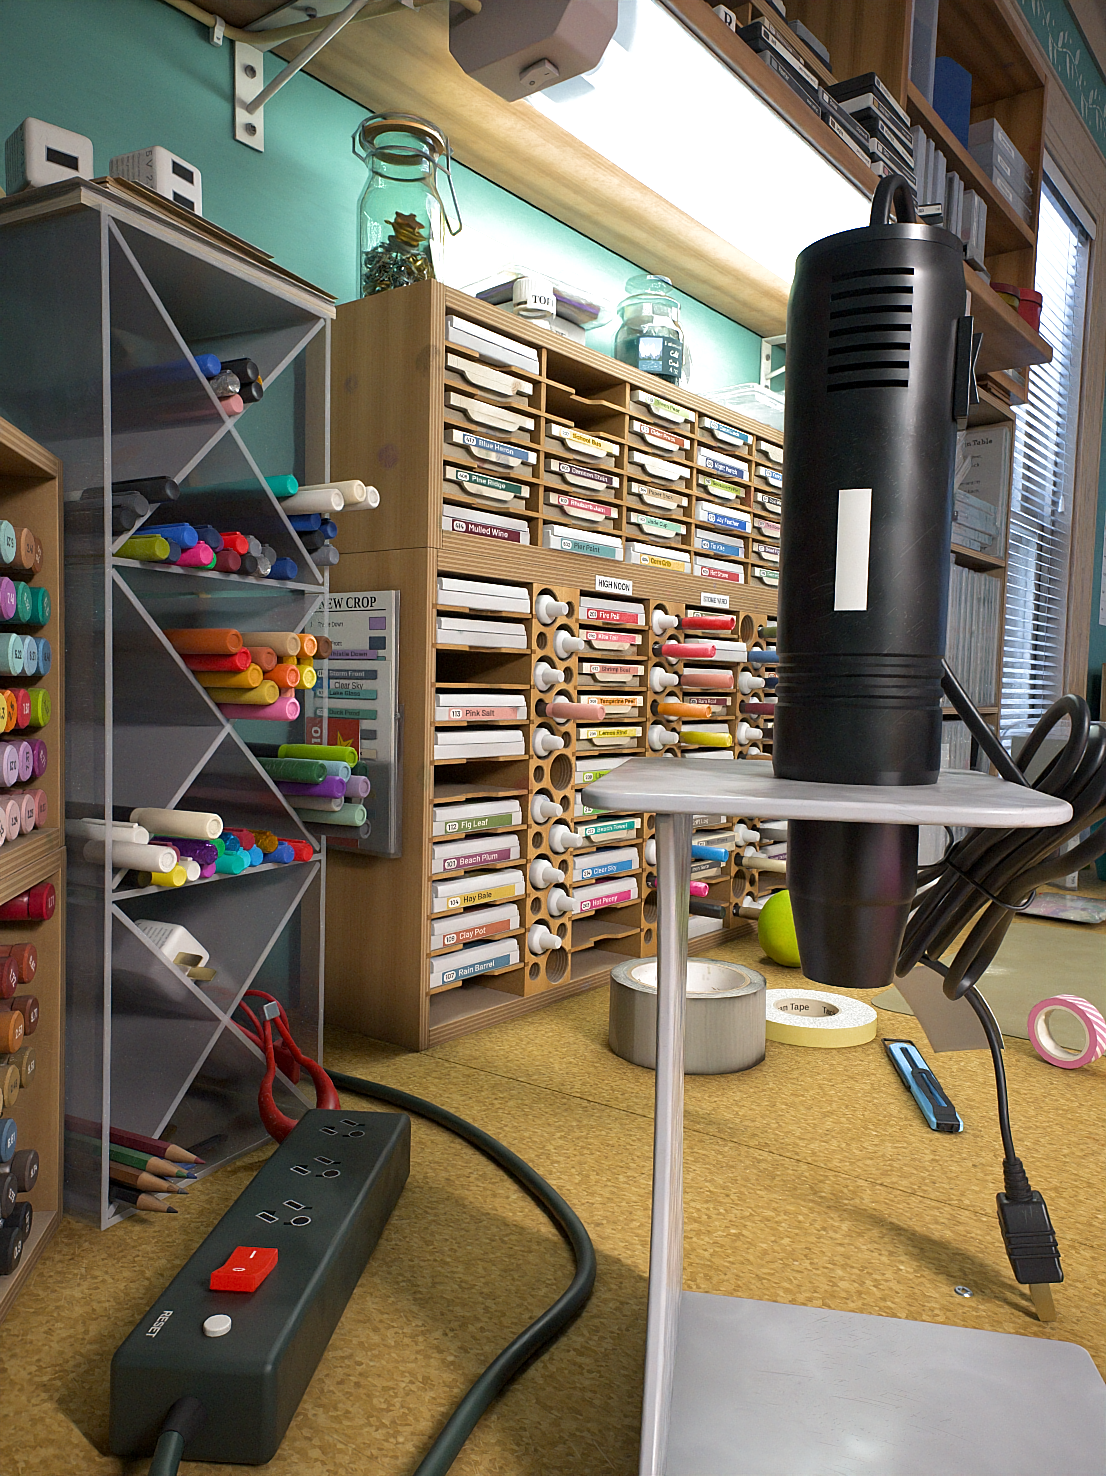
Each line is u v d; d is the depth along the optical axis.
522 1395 0.374
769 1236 0.485
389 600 0.705
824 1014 0.800
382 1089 0.624
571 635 0.822
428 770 0.703
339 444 0.740
